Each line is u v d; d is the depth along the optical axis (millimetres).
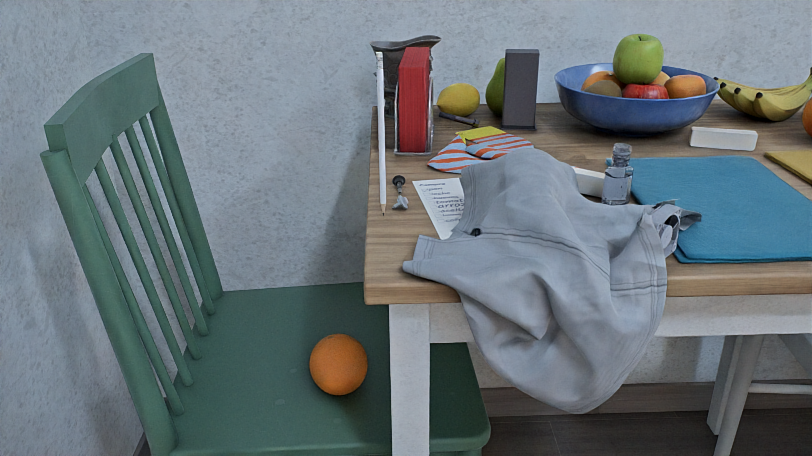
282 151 1311
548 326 681
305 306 1171
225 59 1235
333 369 914
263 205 1357
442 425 901
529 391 688
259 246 1395
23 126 996
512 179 726
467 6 1210
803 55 1267
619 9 1221
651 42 1038
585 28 1233
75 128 738
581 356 666
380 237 753
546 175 723
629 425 1554
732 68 1273
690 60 1264
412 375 735
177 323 1465
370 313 1149
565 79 1155
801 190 863
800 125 1110
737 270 678
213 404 944
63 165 703
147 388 822
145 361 816
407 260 704
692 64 1267
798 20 1240
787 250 701
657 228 662
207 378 996
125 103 933
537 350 683
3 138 944
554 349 677
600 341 643
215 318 1140
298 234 1386
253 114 1279
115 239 1320
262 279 1427
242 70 1244
